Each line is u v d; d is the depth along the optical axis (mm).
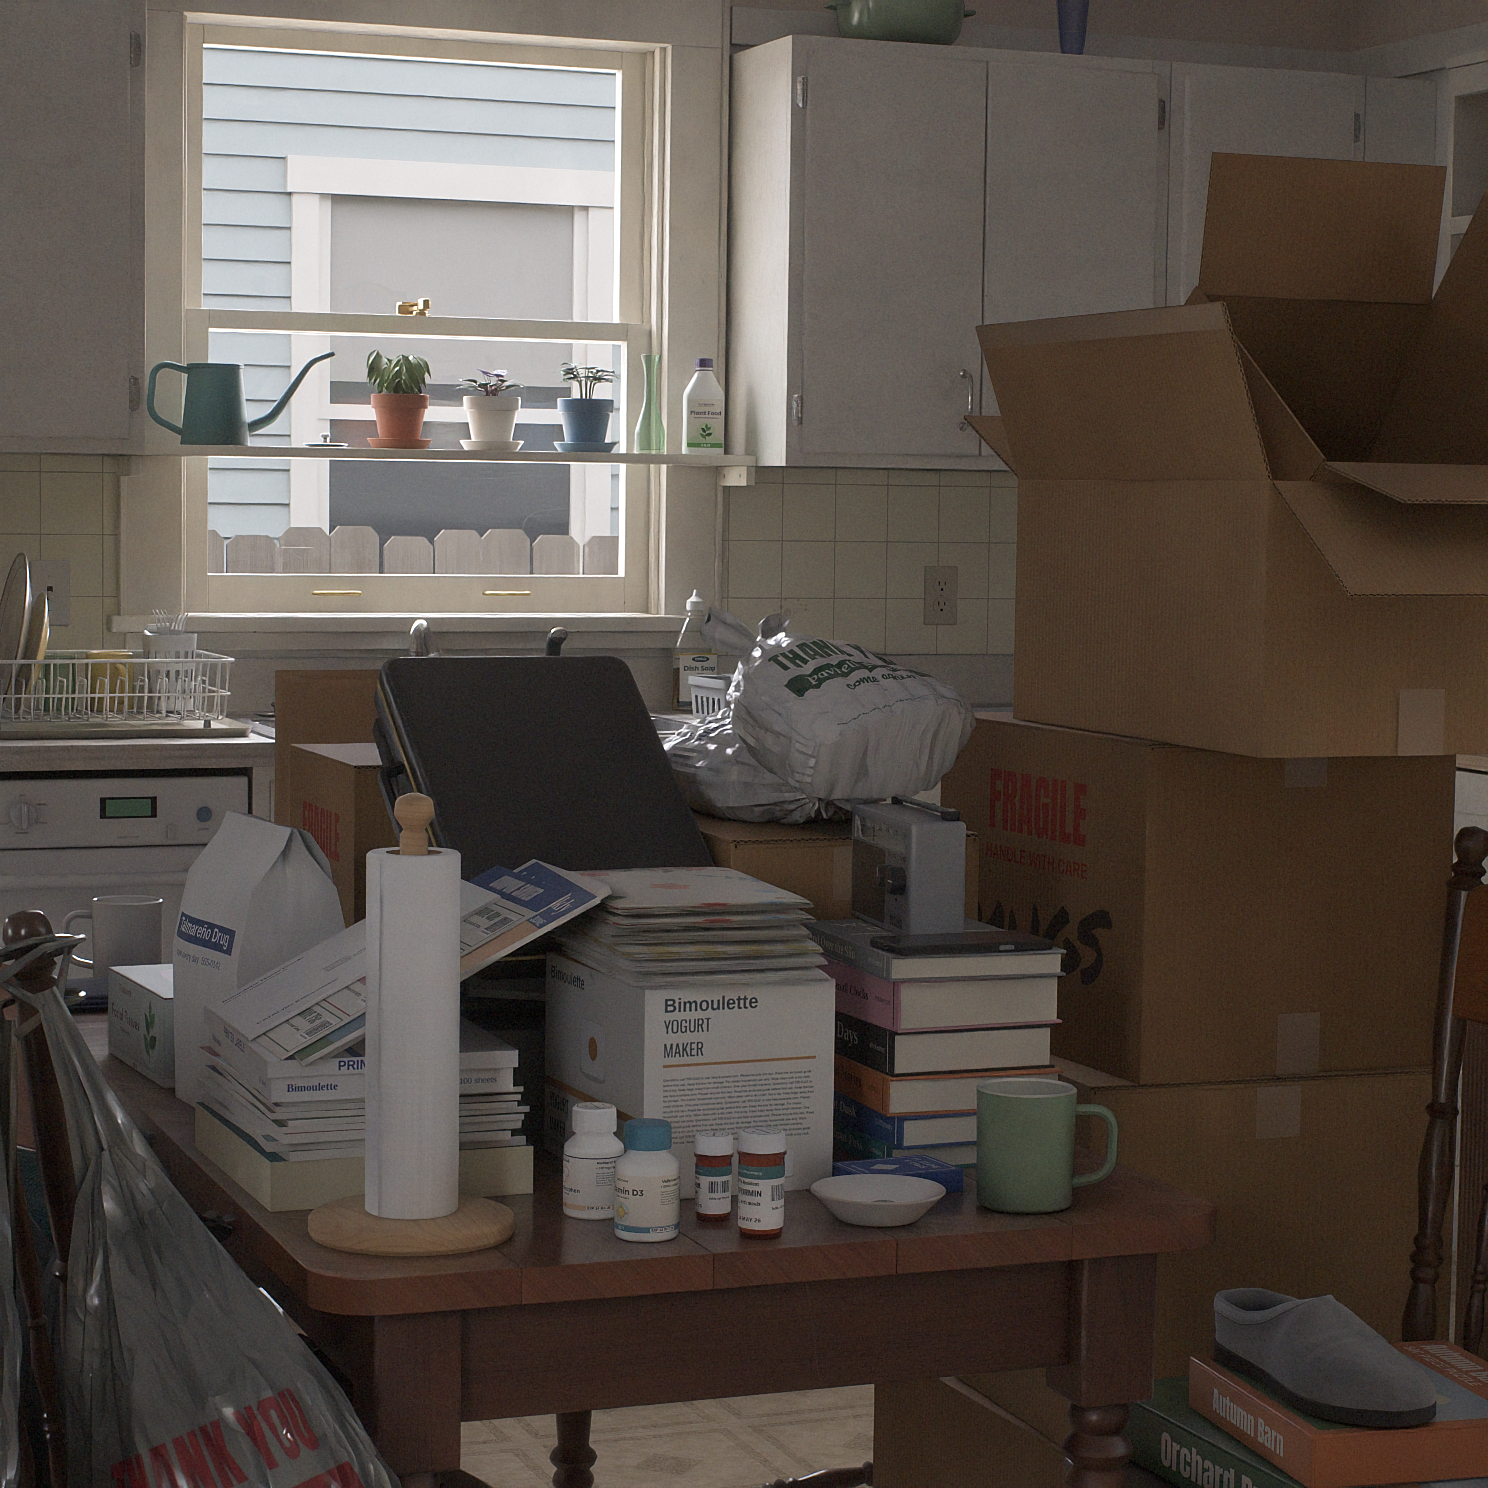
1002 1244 2524
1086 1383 2608
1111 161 5901
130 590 5611
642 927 2592
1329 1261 3132
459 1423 2415
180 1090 3018
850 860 2976
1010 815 3277
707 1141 2533
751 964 2628
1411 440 3185
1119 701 3102
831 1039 2666
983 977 2744
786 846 2954
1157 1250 2575
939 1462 3340
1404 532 2824
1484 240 3075
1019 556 3300
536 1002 2867
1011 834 3275
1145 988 3042
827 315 5721
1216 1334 2824
